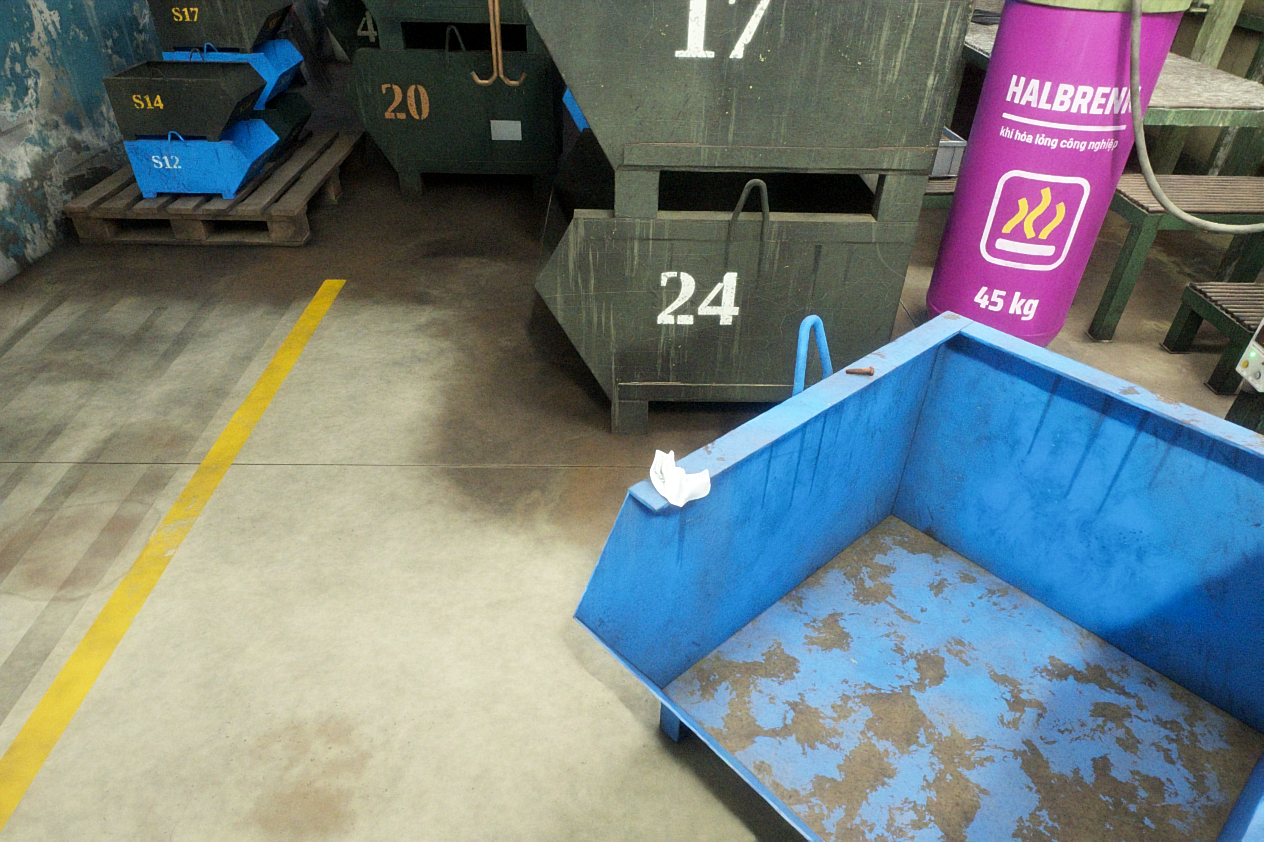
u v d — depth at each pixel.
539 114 3.147
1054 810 1.114
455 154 3.233
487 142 3.208
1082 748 1.194
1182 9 1.718
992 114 1.943
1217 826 1.101
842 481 1.371
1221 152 3.137
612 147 1.579
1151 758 1.183
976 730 1.215
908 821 1.097
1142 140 1.742
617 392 1.921
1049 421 1.287
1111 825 1.099
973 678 1.292
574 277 1.743
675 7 1.436
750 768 1.156
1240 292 2.268
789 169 1.611
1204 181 2.399
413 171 3.271
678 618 1.188
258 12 2.897
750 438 1.041
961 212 2.103
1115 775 1.160
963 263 2.129
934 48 1.484
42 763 1.248
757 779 1.119
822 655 1.323
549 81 3.076
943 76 1.513
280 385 2.139
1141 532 1.243
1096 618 1.358
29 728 1.297
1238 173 3.066
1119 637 1.339
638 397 1.923
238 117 2.831
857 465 1.383
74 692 1.353
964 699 1.260
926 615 1.399
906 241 1.704
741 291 1.769
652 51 1.478
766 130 1.565
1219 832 1.094
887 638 1.355
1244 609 1.171
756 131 1.566
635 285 1.756
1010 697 1.264
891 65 1.500
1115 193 2.336
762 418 1.078
